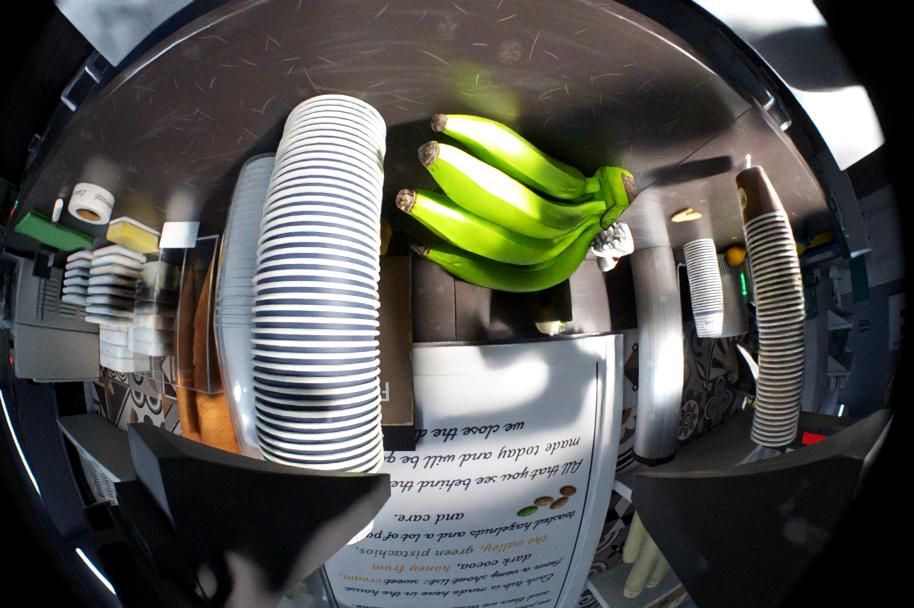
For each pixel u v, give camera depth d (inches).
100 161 4.57
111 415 18.96
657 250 18.77
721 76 3.13
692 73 3.53
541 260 10.99
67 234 7.09
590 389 22.19
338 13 3.55
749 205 5.68
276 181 5.74
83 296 11.02
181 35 2.67
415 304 22.68
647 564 11.61
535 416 21.72
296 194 5.55
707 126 5.16
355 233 5.98
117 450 13.97
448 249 10.88
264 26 3.34
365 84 5.85
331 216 5.70
